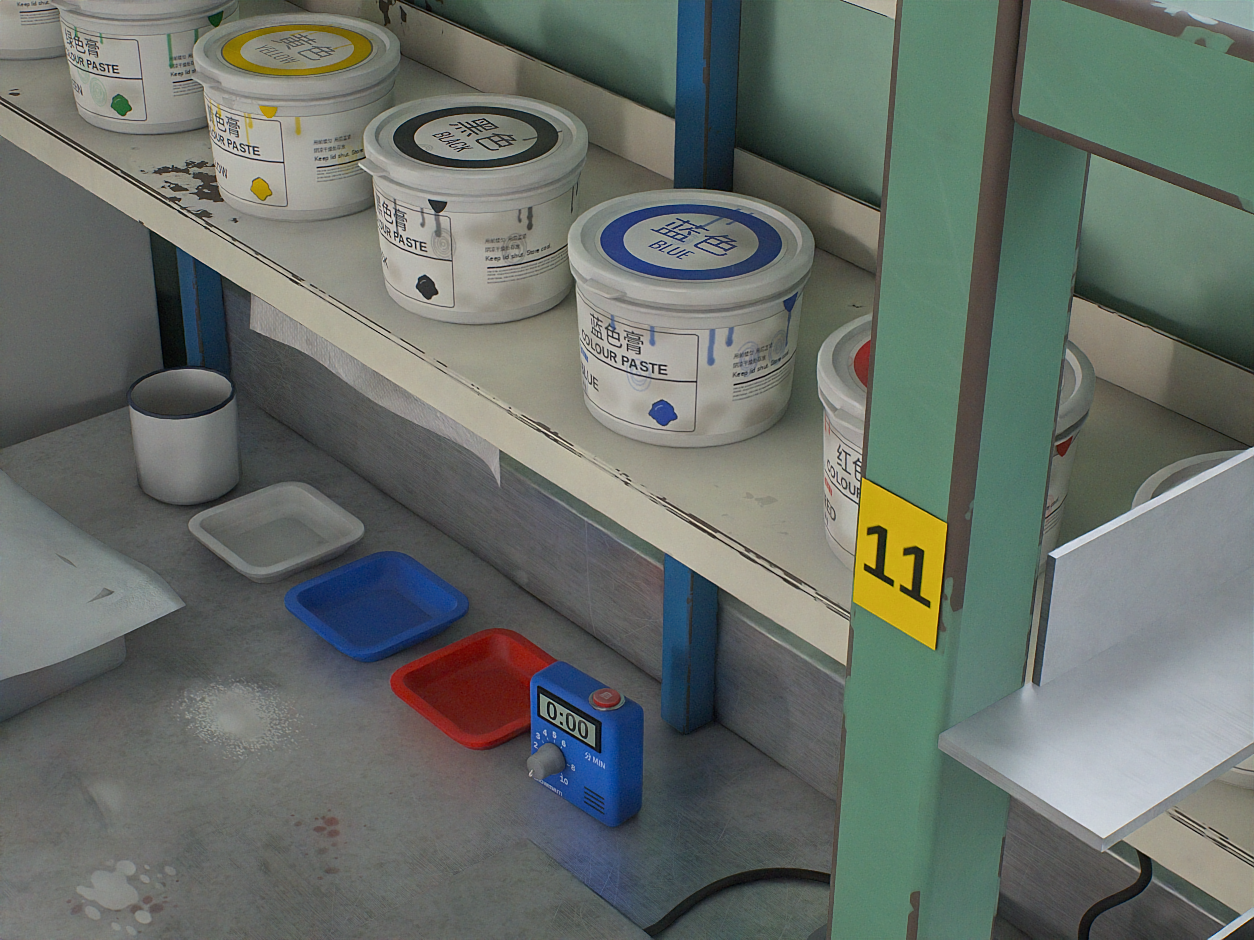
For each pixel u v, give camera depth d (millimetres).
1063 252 365
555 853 1441
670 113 1416
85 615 1562
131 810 1473
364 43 1349
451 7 1562
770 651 1488
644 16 1405
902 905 424
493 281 1209
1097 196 1170
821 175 1327
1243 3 314
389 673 1609
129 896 1400
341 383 1819
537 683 1457
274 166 1318
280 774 1508
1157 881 1276
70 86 1528
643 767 1519
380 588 1698
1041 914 1362
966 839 420
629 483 1086
